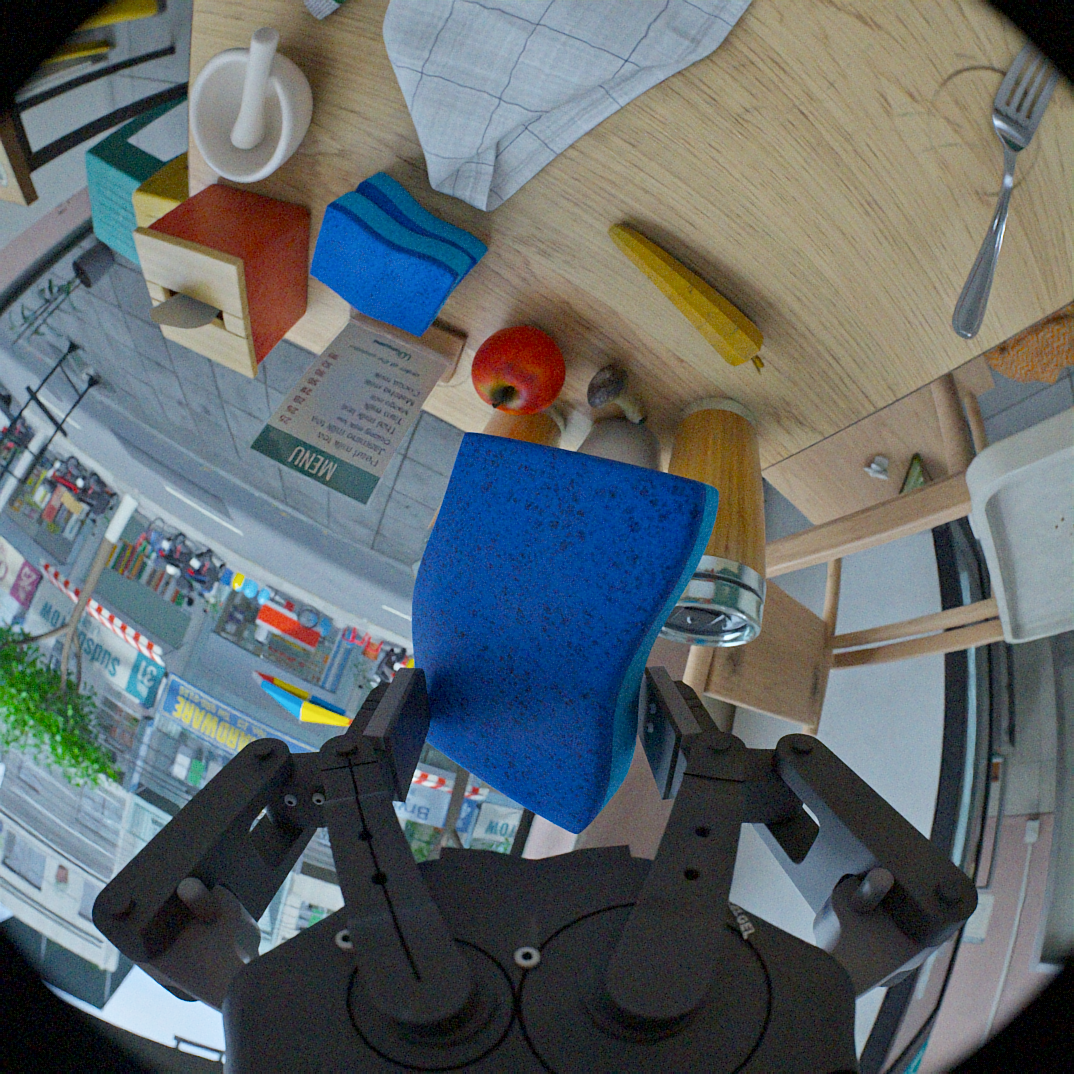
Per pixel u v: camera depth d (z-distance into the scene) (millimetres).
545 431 362
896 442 467
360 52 129
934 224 133
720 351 248
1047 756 964
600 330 295
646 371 316
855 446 506
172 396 2058
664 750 93
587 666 95
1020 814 938
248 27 97
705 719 98
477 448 111
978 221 115
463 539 113
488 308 302
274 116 158
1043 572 253
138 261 580
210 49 103
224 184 212
